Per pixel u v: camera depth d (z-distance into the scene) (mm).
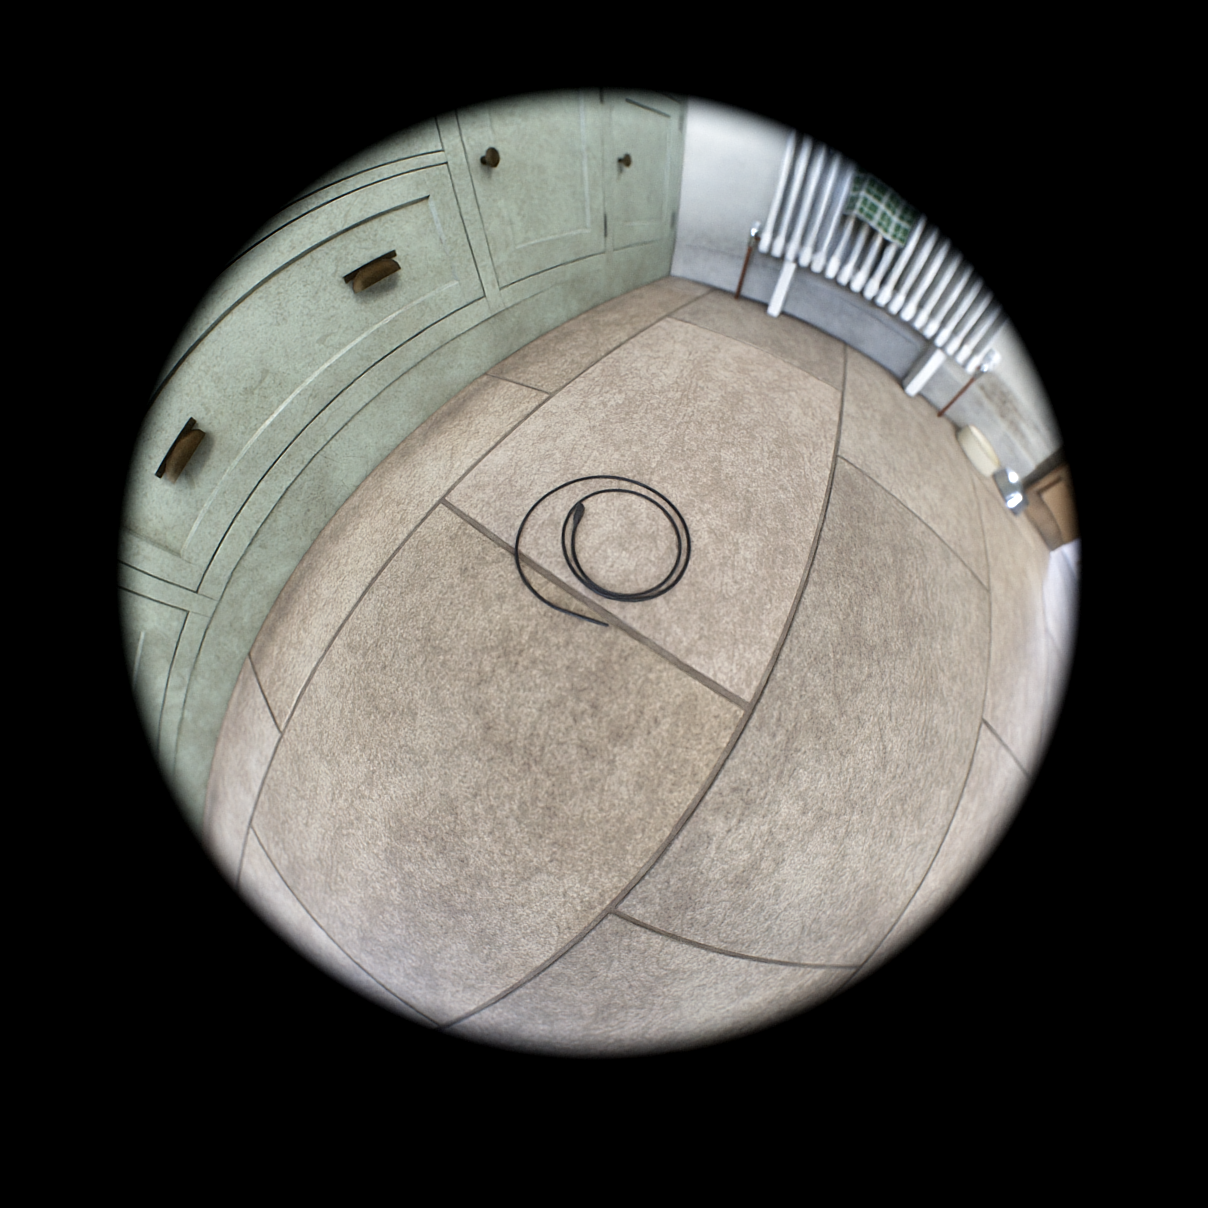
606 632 315
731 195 403
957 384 399
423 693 294
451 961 151
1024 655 221
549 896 206
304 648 314
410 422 447
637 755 266
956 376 389
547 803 249
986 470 386
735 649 300
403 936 160
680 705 282
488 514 379
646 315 606
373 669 304
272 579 328
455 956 156
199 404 113
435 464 423
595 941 178
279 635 322
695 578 333
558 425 438
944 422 488
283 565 341
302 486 321
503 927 185
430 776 258
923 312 298
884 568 324
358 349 279
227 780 208
